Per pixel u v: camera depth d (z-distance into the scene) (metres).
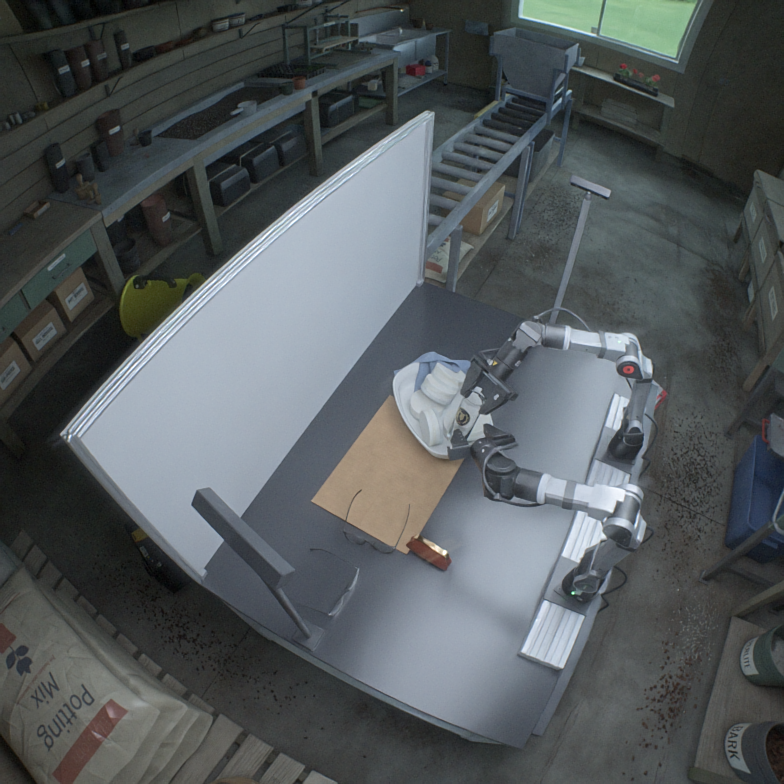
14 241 2.161
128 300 2.500
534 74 2.834
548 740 1.553
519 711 1.025
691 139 4.357
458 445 1.101
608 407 1.563
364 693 1.716
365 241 1.380
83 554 2.015
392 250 1.576
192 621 1.871
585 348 1.123
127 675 1.251
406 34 4.809
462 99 5.171
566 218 3.572
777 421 1.715
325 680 1.747
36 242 2.111
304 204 1.028
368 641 1.150
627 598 1.899
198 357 0.936
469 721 1.019
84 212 2.231
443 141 4.352
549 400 1.581
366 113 4.247
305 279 1.180
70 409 2.517
